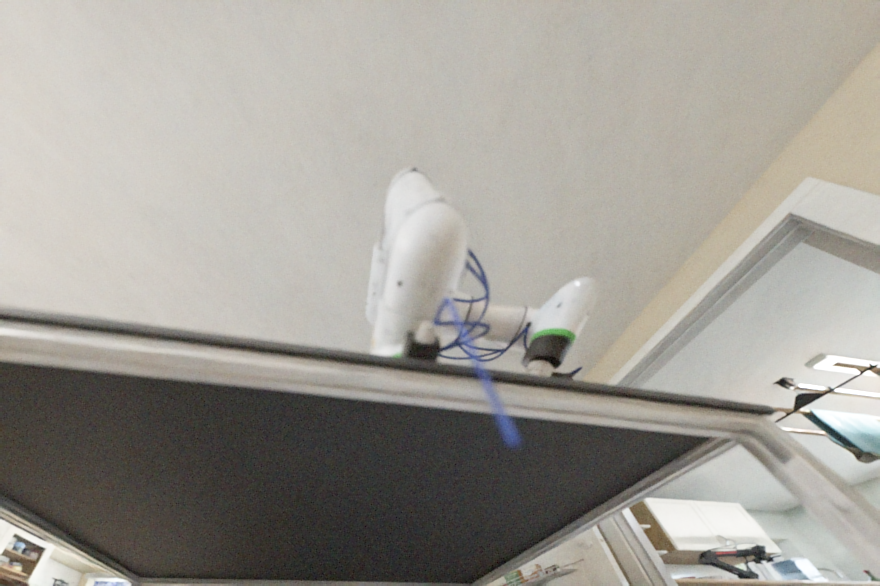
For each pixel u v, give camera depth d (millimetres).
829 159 898
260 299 1338
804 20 792
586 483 806
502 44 811
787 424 2112
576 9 771
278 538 1068
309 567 1352
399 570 1422
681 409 570
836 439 1658
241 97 874
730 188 1066
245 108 891
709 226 1156
